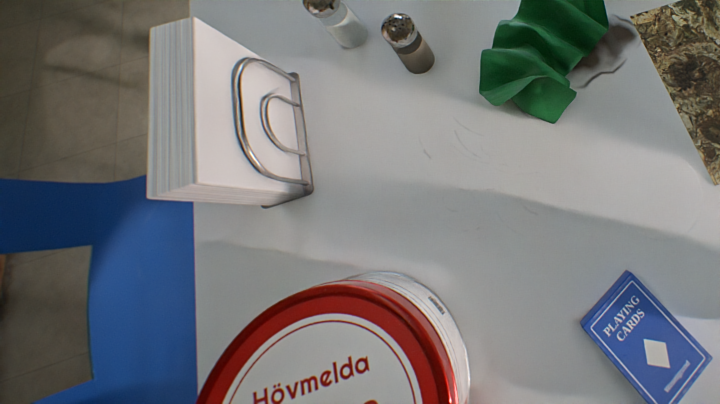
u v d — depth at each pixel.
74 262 1.042
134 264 0.602
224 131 0.287
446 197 0.366
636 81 0.402
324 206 0.366
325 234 0.357
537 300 0.333
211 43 0.304
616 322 0.309
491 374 0.315
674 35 0.418
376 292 0.269
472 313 0.331
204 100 0.277
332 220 0.361
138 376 0.543
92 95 1.217
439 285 0.339
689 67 0.404
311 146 0.387
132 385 0.533
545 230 0.353
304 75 0.415
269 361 0.256
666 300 0.330
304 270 0.347
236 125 0.303
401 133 0.389
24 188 0.516
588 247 0.347
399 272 0.344
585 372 0.314
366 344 0.258
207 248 0.356
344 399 0.247
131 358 0.548
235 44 0.335
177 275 0.620
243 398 0.249
